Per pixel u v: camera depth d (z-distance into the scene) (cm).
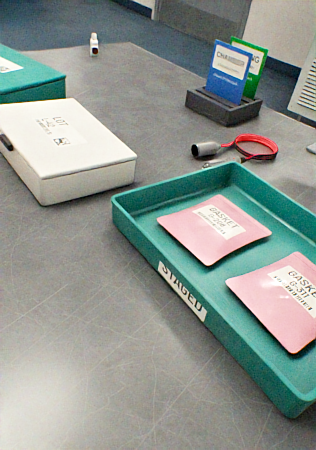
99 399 34.2
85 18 442.5
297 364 39.0
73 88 84.2
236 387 36.7
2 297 40.8
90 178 54.2
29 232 48.6
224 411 34.9
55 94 75.7
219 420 34.3
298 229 55.2
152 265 46.4
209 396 35.7
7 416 32.5
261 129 81.6
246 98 84.4
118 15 474.0
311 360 39.7
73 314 40.2
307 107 278.1
